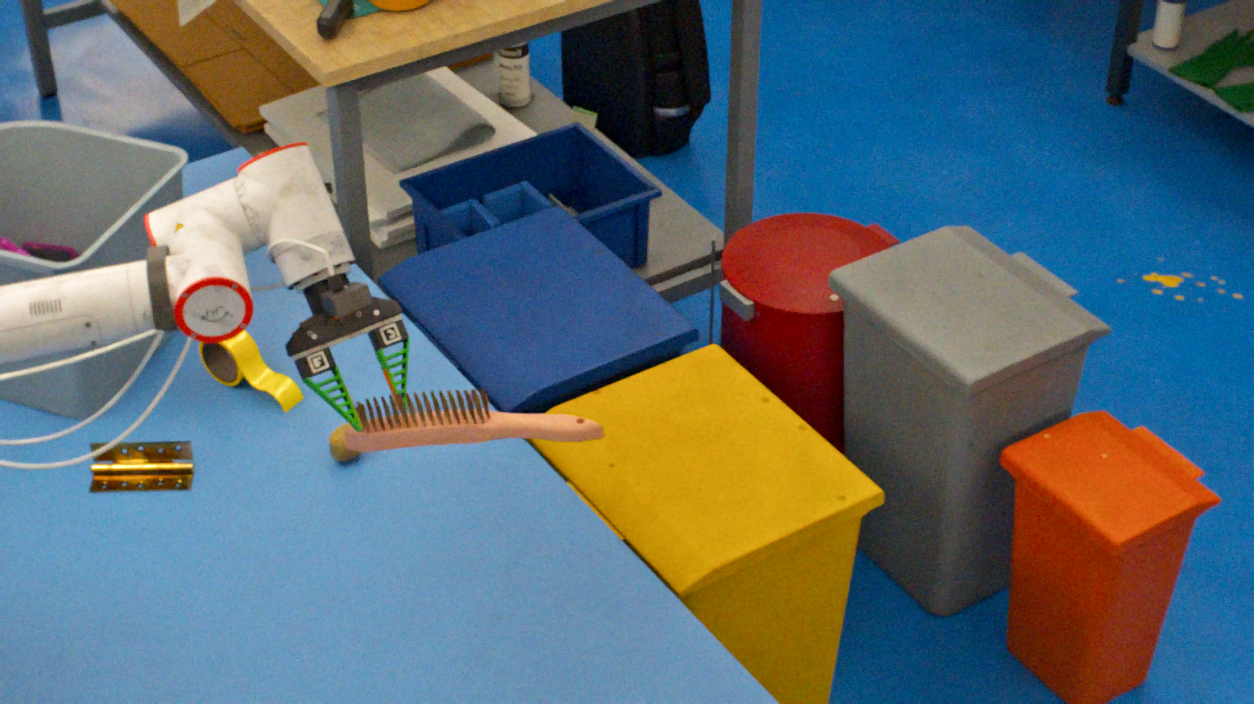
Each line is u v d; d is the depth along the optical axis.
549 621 2.437
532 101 4.491
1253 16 4.947
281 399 2.744
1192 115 4.892
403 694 2.343
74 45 5.149
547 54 5.119
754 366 3.606
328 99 3.329
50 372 2.692
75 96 4.949
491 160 4.002
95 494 2.615
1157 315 4.253
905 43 5.168
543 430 2.187
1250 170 4.699
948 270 3.407
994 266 3.417
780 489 2.853
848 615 3.554
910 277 3.391
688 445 2.928
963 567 3.485
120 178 2.832
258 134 4.378
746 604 2.838
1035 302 3.336
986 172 4.689
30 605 2.456
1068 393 3.367
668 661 2.386
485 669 2.375
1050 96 4.961
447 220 3.813
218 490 2.622
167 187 2.735
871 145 4.781
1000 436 3.323
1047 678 3.408
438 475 2.647
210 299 2.100
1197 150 4.767
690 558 2.747
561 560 2.521
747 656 2.911
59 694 2.342
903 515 3.507
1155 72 5.055
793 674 3.006
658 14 4.556
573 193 4.160
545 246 3.325
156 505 2.599
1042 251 4.437
